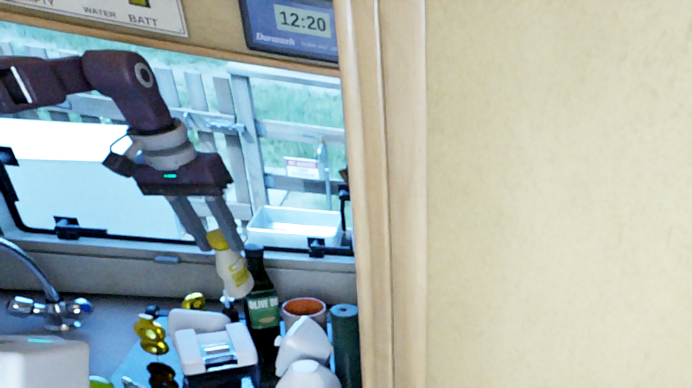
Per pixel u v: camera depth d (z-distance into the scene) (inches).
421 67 22.68
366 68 24.22
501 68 20.58
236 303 61.16
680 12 16.37
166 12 37.63
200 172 38.20
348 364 48.00
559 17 18.62
